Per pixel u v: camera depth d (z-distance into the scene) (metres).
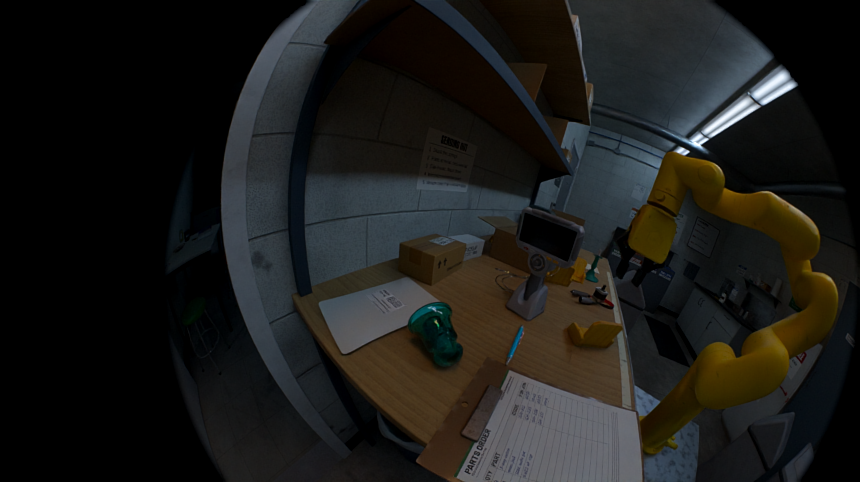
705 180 0.242
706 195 0.261
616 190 3.289
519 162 1.196
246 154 0.099
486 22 0.349
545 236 0.471
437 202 0.723
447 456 0.196
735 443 0.496
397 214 0.574
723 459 0.509
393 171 0.484
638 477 0.192
